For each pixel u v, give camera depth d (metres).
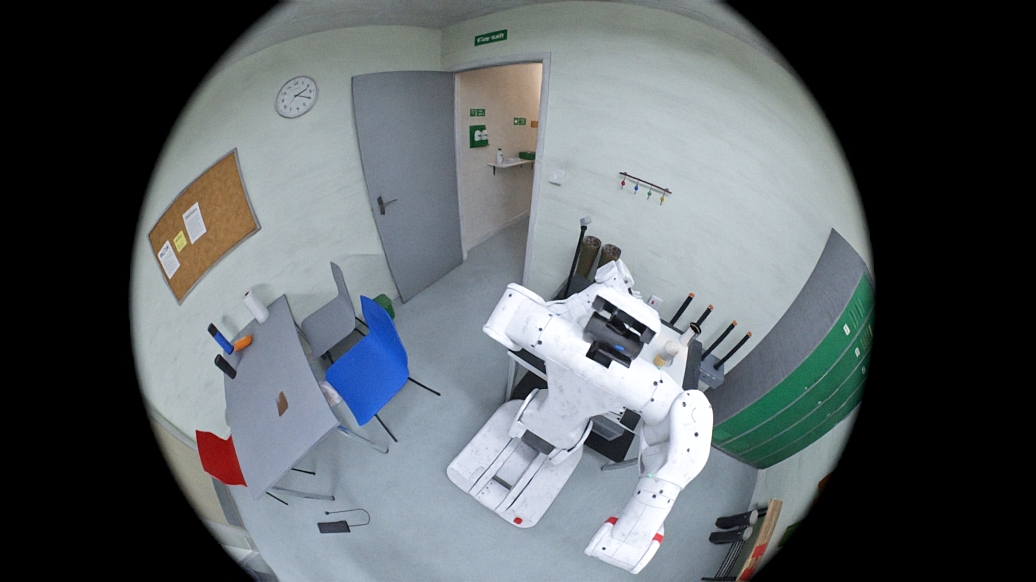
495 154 2.317
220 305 0.700
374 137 1.108
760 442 0.672
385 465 1.112
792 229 0.455
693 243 1.004
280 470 0.443
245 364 0.735
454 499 1.014
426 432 1.317
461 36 0.902
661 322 1.018
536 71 1.923
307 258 1.258
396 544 0.723
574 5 0.442
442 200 1.905
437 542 0.786
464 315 2.059
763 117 0.280
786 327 0.605
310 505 0.732
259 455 0.440
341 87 0.774
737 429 0.829
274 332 0.931
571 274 1.009
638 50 0.515
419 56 0.991
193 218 0.329
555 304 0.787
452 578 0.597
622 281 0.684
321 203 1.171
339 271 1.278
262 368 0.754
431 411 1.428
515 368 0.992
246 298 0.815
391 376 1.130
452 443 1.280
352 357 1.178
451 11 0.605
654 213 1.084
